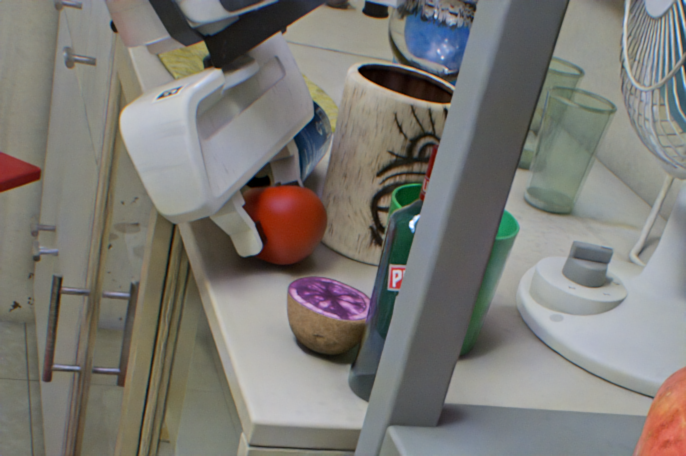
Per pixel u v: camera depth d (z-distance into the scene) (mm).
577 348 801
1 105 2113
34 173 1007
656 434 518
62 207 1795
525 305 844
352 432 661
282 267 819
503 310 855
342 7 1624
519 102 511
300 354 715
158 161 699
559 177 1186
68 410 1552
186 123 686
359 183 833
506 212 765
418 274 557
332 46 1414
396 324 580
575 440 626
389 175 825
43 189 2189
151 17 707
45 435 1866
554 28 496
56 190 1915
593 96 1306
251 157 762
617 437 642
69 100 1778
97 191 1389
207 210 710
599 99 1294
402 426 591
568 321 822
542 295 835
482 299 745
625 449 632
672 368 797
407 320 567
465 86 517
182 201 707
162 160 698
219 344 722
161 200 711
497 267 736
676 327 827
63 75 1904
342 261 856
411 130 809
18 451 1987
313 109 861
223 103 744
